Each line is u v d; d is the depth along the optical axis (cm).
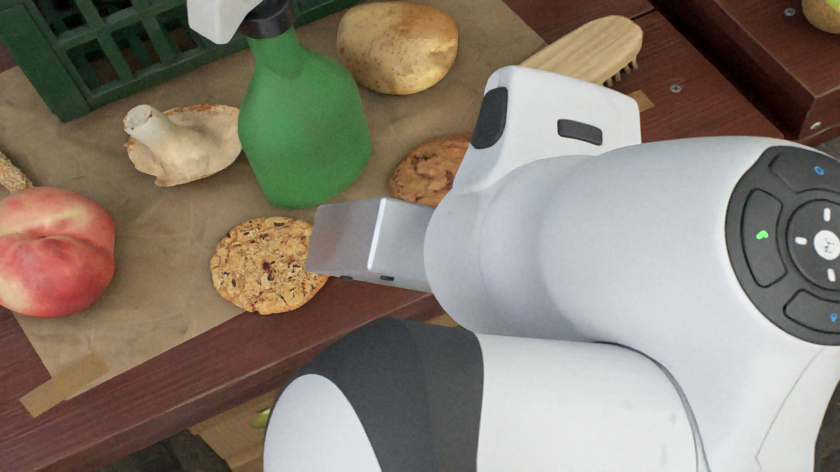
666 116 83.8
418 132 84.9
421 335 36.7
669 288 36.7
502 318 46.5
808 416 37.8
